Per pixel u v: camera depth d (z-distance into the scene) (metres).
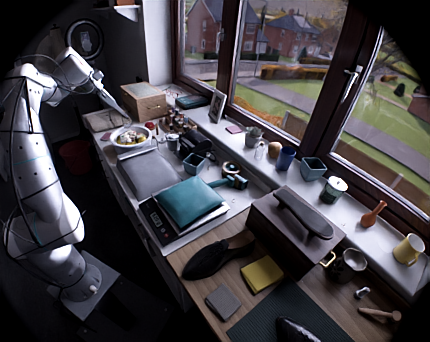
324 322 0.612
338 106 0.807
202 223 0.819
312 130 0.938
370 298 0.671
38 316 1.242
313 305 0.652
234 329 0.592
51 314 1.273
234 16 1.007
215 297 0.652
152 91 1.432
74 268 0.640
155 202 0.892
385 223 0.797
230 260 0.760
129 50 1.778
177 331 1.305
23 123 0.420
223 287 0.675
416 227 0.709
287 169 0.993
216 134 1.203
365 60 0.652
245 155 1.070
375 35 0.580
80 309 0.710
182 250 0.775
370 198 0.829
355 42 0.642
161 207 0.860
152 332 1.275
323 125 0.884
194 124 1.276
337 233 0.704
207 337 1.292
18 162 0.431
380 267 0.657
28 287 1.375
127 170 1.005
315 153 0.997
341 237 0.692
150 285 1.513
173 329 1.312
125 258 1.650
